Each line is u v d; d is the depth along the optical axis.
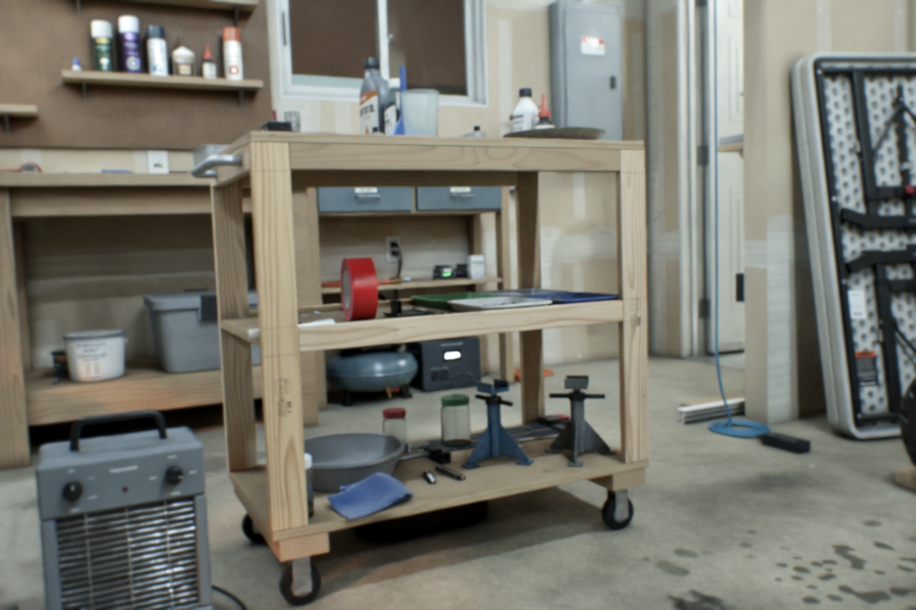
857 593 1.408
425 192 3.248
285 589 1.420
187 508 1.339
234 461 1.752
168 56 3.088
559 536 1.723
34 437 2.818
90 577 1.256
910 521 1.738
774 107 2.571
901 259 2.453
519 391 3.338
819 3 2.634
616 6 3.909
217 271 1.714
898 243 2.498
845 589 1.425
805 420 2.669
